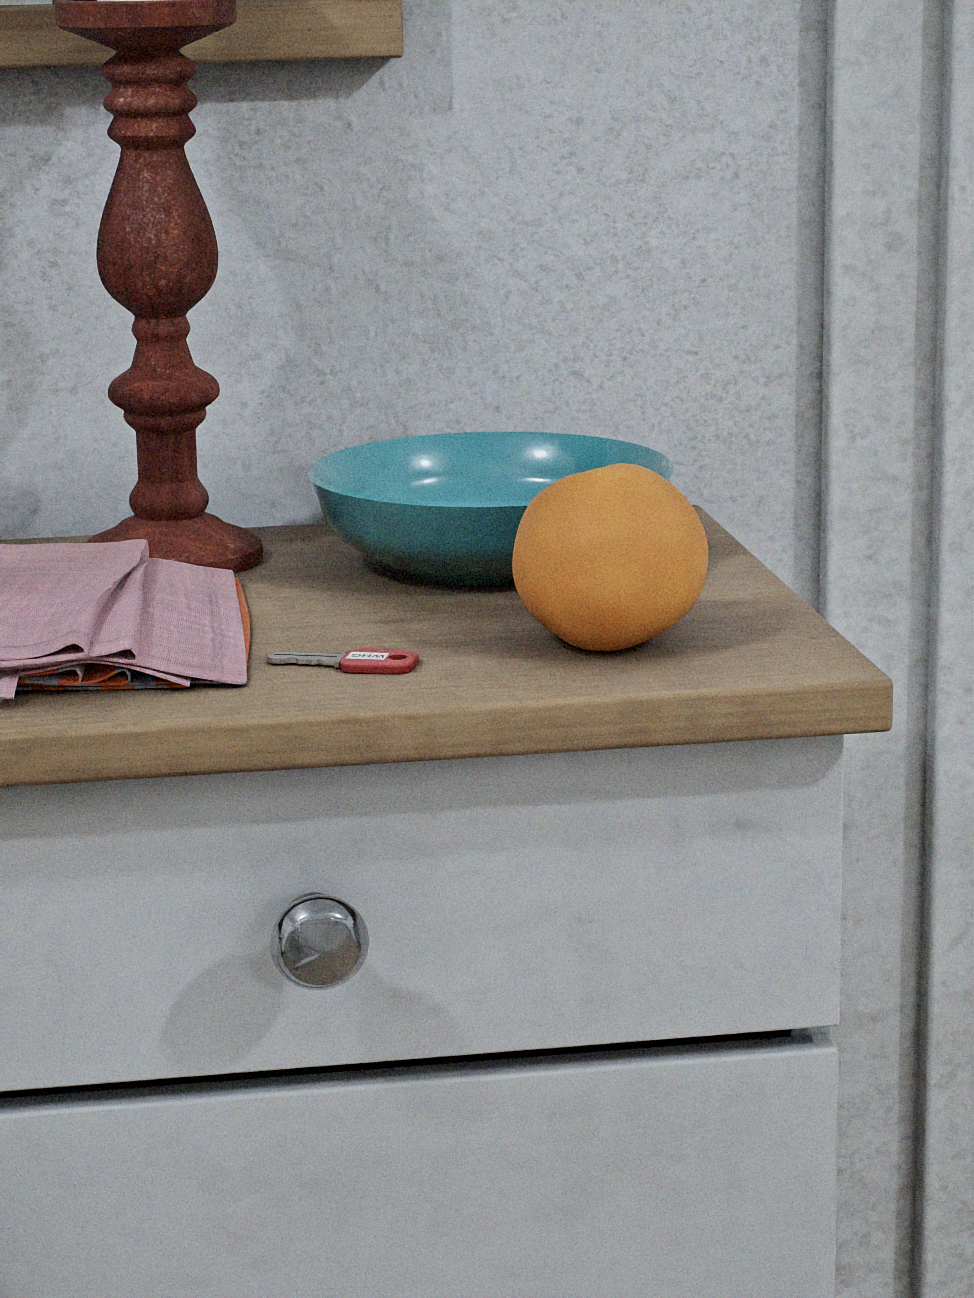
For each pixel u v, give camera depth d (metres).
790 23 1.245
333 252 1.240
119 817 0.979
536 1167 1.038
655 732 0.981
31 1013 0.993
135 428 1.159
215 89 1.214
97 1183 1.013
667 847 1.014
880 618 1.306
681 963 1.026
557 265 1.257
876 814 1.330
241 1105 1.014
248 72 1.214
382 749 0.967
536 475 1.223
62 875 0.981
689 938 1.024
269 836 0.990
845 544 1.294
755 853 1.020
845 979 1.350
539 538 1.009
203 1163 1.017
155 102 1.117
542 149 1.242
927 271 1.267
